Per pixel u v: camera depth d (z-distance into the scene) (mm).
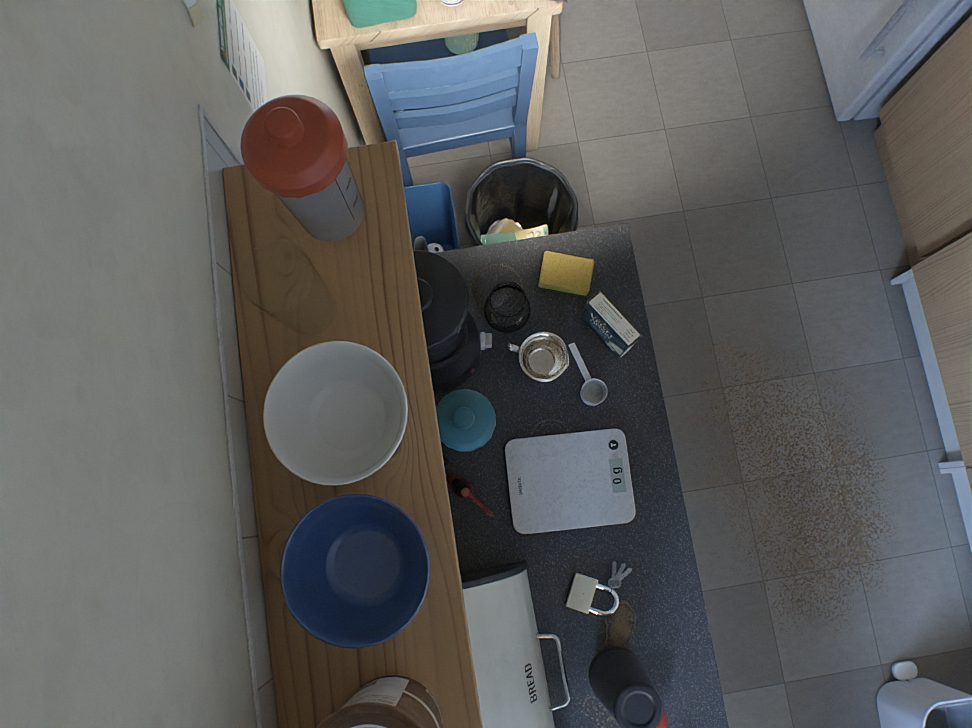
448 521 777
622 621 1241
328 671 750
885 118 2195
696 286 2290
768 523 2156
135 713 478
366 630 716
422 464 788
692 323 2269
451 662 751
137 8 668
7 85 443
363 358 761
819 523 2155
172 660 543
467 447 1123
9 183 432
